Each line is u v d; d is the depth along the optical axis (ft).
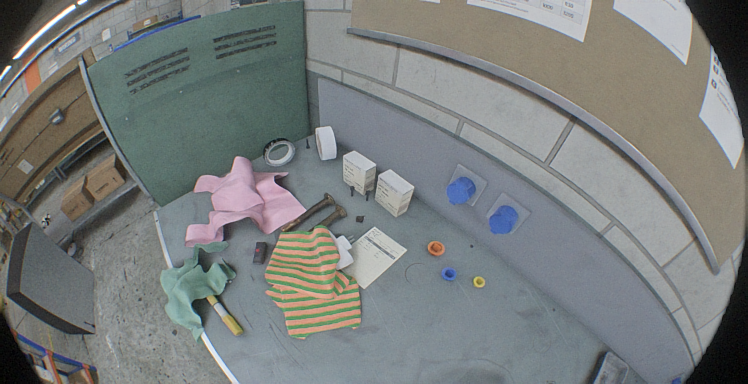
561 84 0.892
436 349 1.344
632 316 0.843
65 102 2.210
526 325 1.414
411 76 1.683
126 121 1.469
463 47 1.200
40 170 2.336
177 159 2.171
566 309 1.449
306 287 1.551
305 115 3.094
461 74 1.380
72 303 2.062
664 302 0.583
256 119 2.622
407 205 2.120
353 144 2.645
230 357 1.186
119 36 5.452
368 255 1.863
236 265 1.708
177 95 1.748
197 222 1.951
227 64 1.920
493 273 1.768
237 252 1.791
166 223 1.897
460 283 1.712
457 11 1.056
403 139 2.047
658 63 0.330
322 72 2.433
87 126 3.503
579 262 1.240
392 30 1.471
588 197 1.094
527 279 1.711
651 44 0.303
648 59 0.376
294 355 1.276
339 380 1.175
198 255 1.720
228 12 1.511
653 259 0.723
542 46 0.845
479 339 1.377
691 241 0.404
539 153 1.262
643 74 0.454
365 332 1.435
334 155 2.497
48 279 1.512
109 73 1.048
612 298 1.027
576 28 0.624
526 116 1.208
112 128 1.379
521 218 1.503
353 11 1.575
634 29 0.341
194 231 1.778
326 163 2.602
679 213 0.506
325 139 2.369
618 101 0.665
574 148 1.052
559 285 1.451
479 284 1.680
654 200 0.678
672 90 0.327
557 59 0.826
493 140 1.484
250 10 1.637
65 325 1.548
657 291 0.670
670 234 0.584
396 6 1.304
